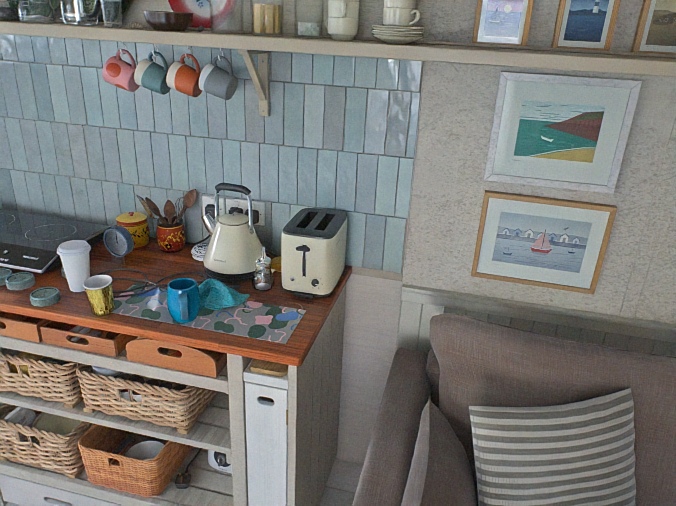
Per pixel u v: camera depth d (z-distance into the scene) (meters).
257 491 1.649
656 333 1.744
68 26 1.611
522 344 1.528
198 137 1.882
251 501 1.673
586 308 1.783
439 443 1.340
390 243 1.858
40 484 1.904
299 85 1.728
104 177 2.036
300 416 1.543
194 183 1.953
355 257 1.909
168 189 1.990
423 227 1.813
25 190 2.148
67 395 1.743
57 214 2.154
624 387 1.458
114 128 1.948
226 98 1.634
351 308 1.998
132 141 1.950
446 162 1.713
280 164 1.845
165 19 1.544
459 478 1.265
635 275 1.698
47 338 1.632
